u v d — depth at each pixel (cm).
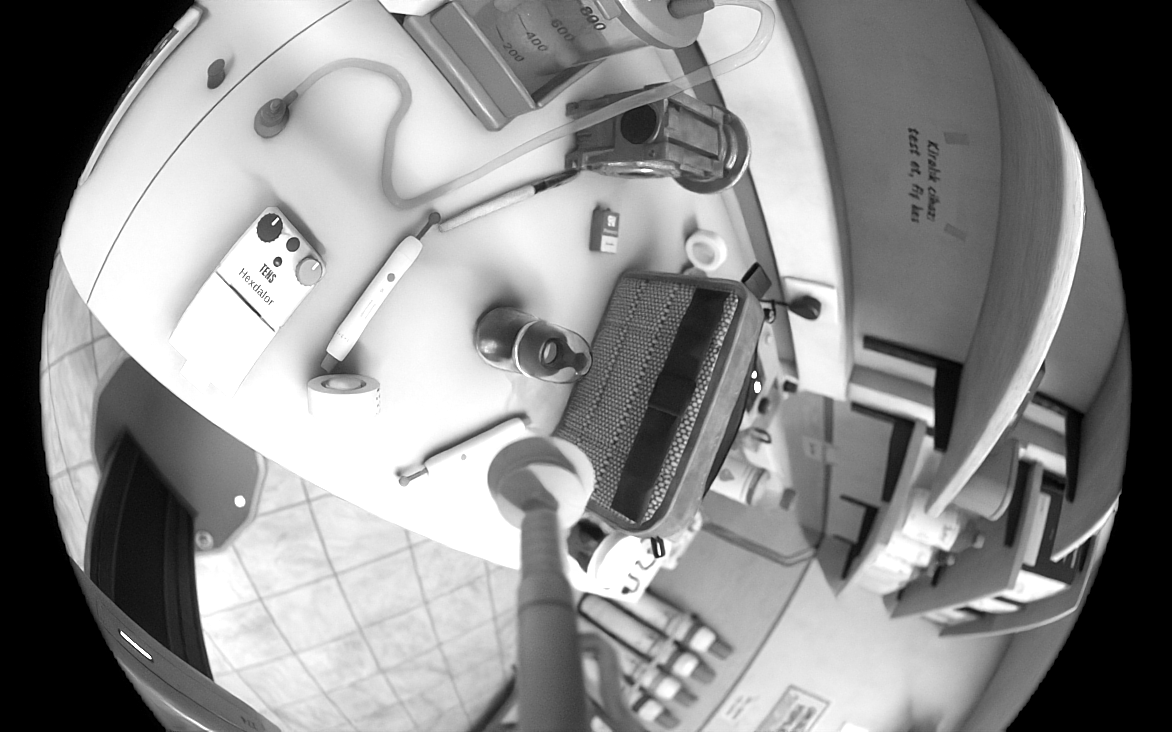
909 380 67.8
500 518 45.2
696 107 32.1
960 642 119.0
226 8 9.7
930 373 61.8
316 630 115.4
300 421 27.4
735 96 38.2
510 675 206.0
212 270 19.6
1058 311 13.8
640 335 43.1
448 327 35.2
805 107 34.0
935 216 38.2
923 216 39.8
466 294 35.6
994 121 20.3
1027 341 18.4
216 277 18.4
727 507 240.3
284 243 21.4
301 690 110.1
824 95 35.8
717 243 52.9
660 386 38.8
